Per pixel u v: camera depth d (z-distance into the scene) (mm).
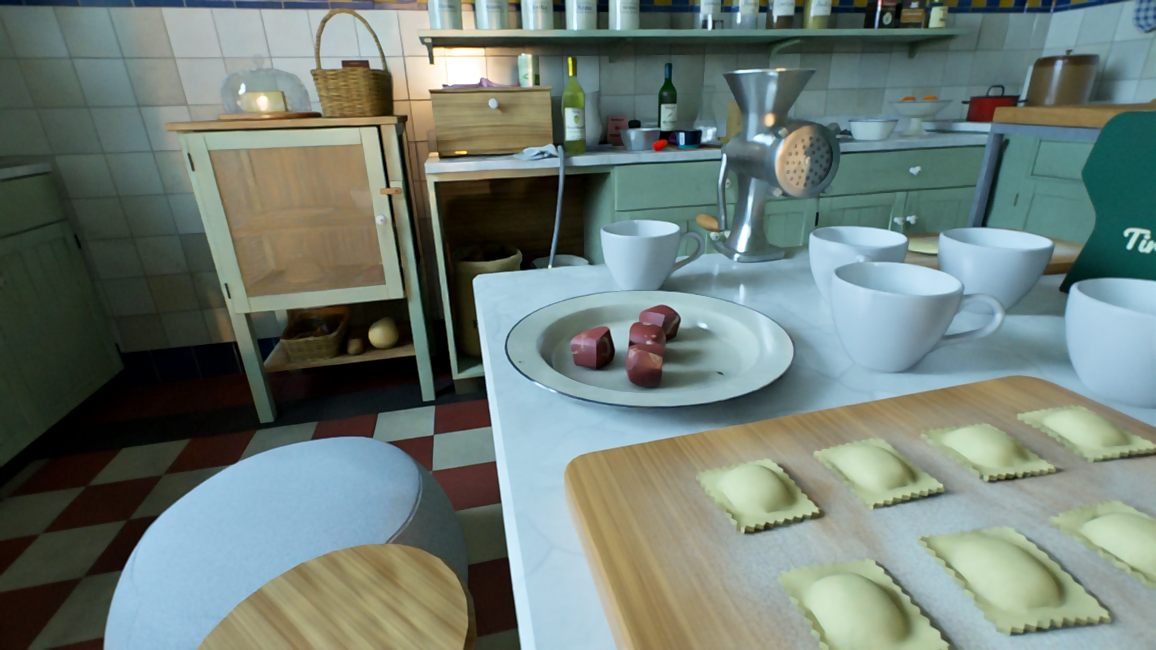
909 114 2258
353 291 1829
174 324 2177
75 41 1805
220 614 793
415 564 726
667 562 233
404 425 1899
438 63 2064
